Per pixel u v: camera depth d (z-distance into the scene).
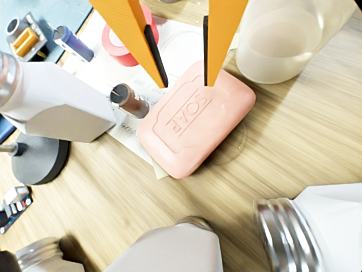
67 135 0.133
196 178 0.123
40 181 0.161
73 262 0.136
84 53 0.175
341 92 0.104
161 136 0.110
